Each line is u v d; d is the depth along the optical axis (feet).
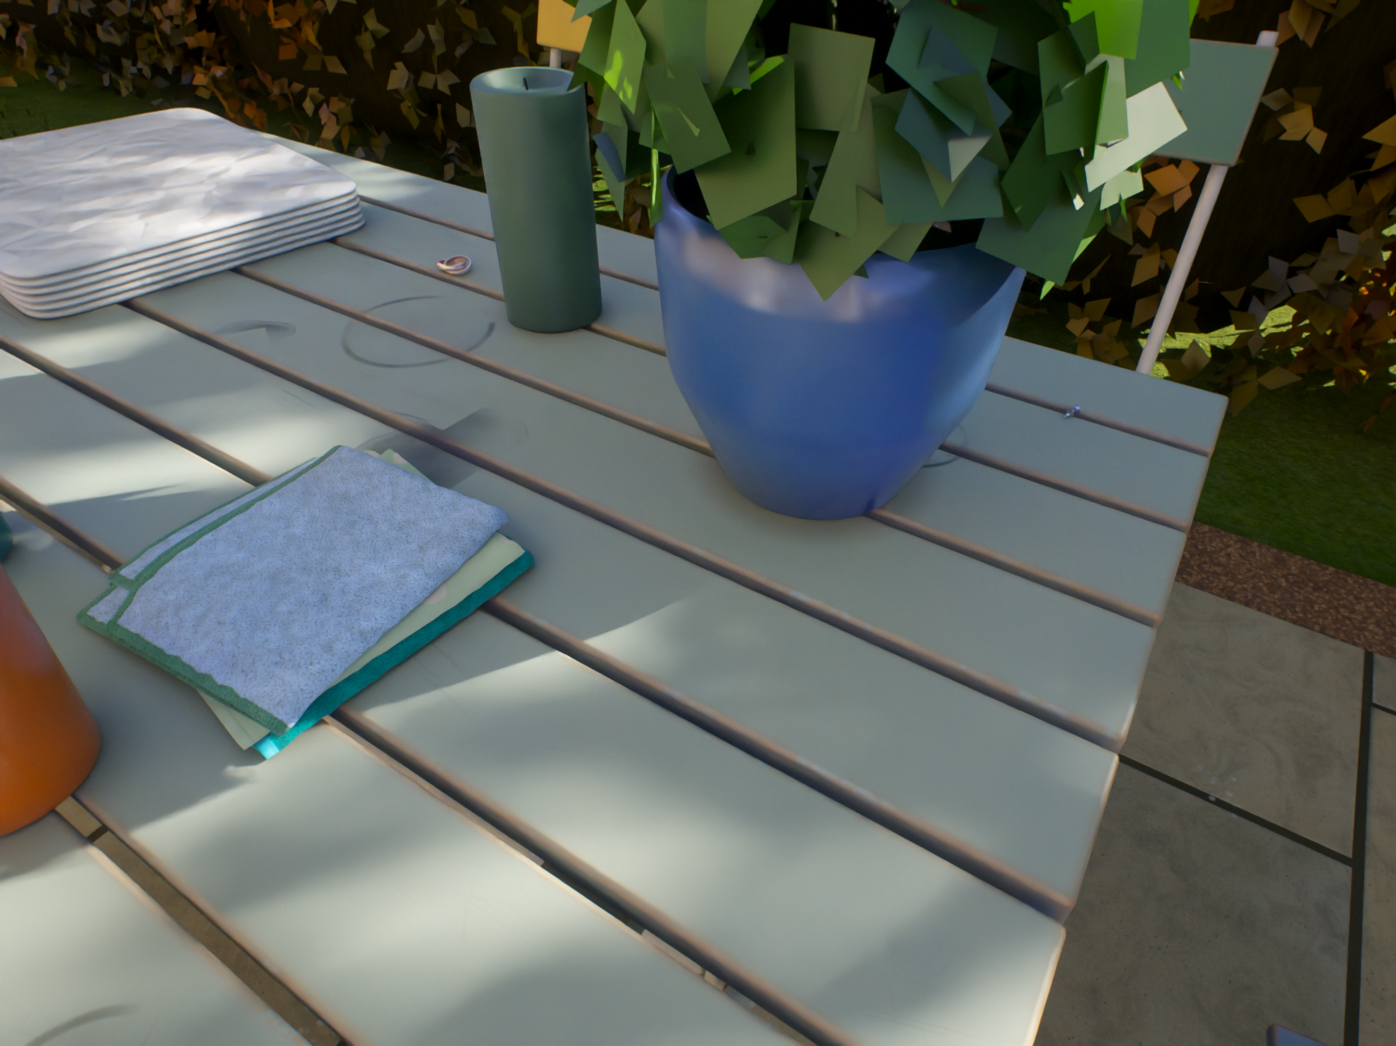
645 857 0.950
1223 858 3.480
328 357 1.787
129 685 1.122
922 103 0.790
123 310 1.934
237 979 0.849
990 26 0.804
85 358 1.767
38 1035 0.805
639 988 0.845
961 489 1.475
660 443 1.566
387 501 1.314
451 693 1.120
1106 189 0.989
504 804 0.998
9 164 2.333
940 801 1.010
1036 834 0.979
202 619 1.130
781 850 0.959
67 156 2.392
